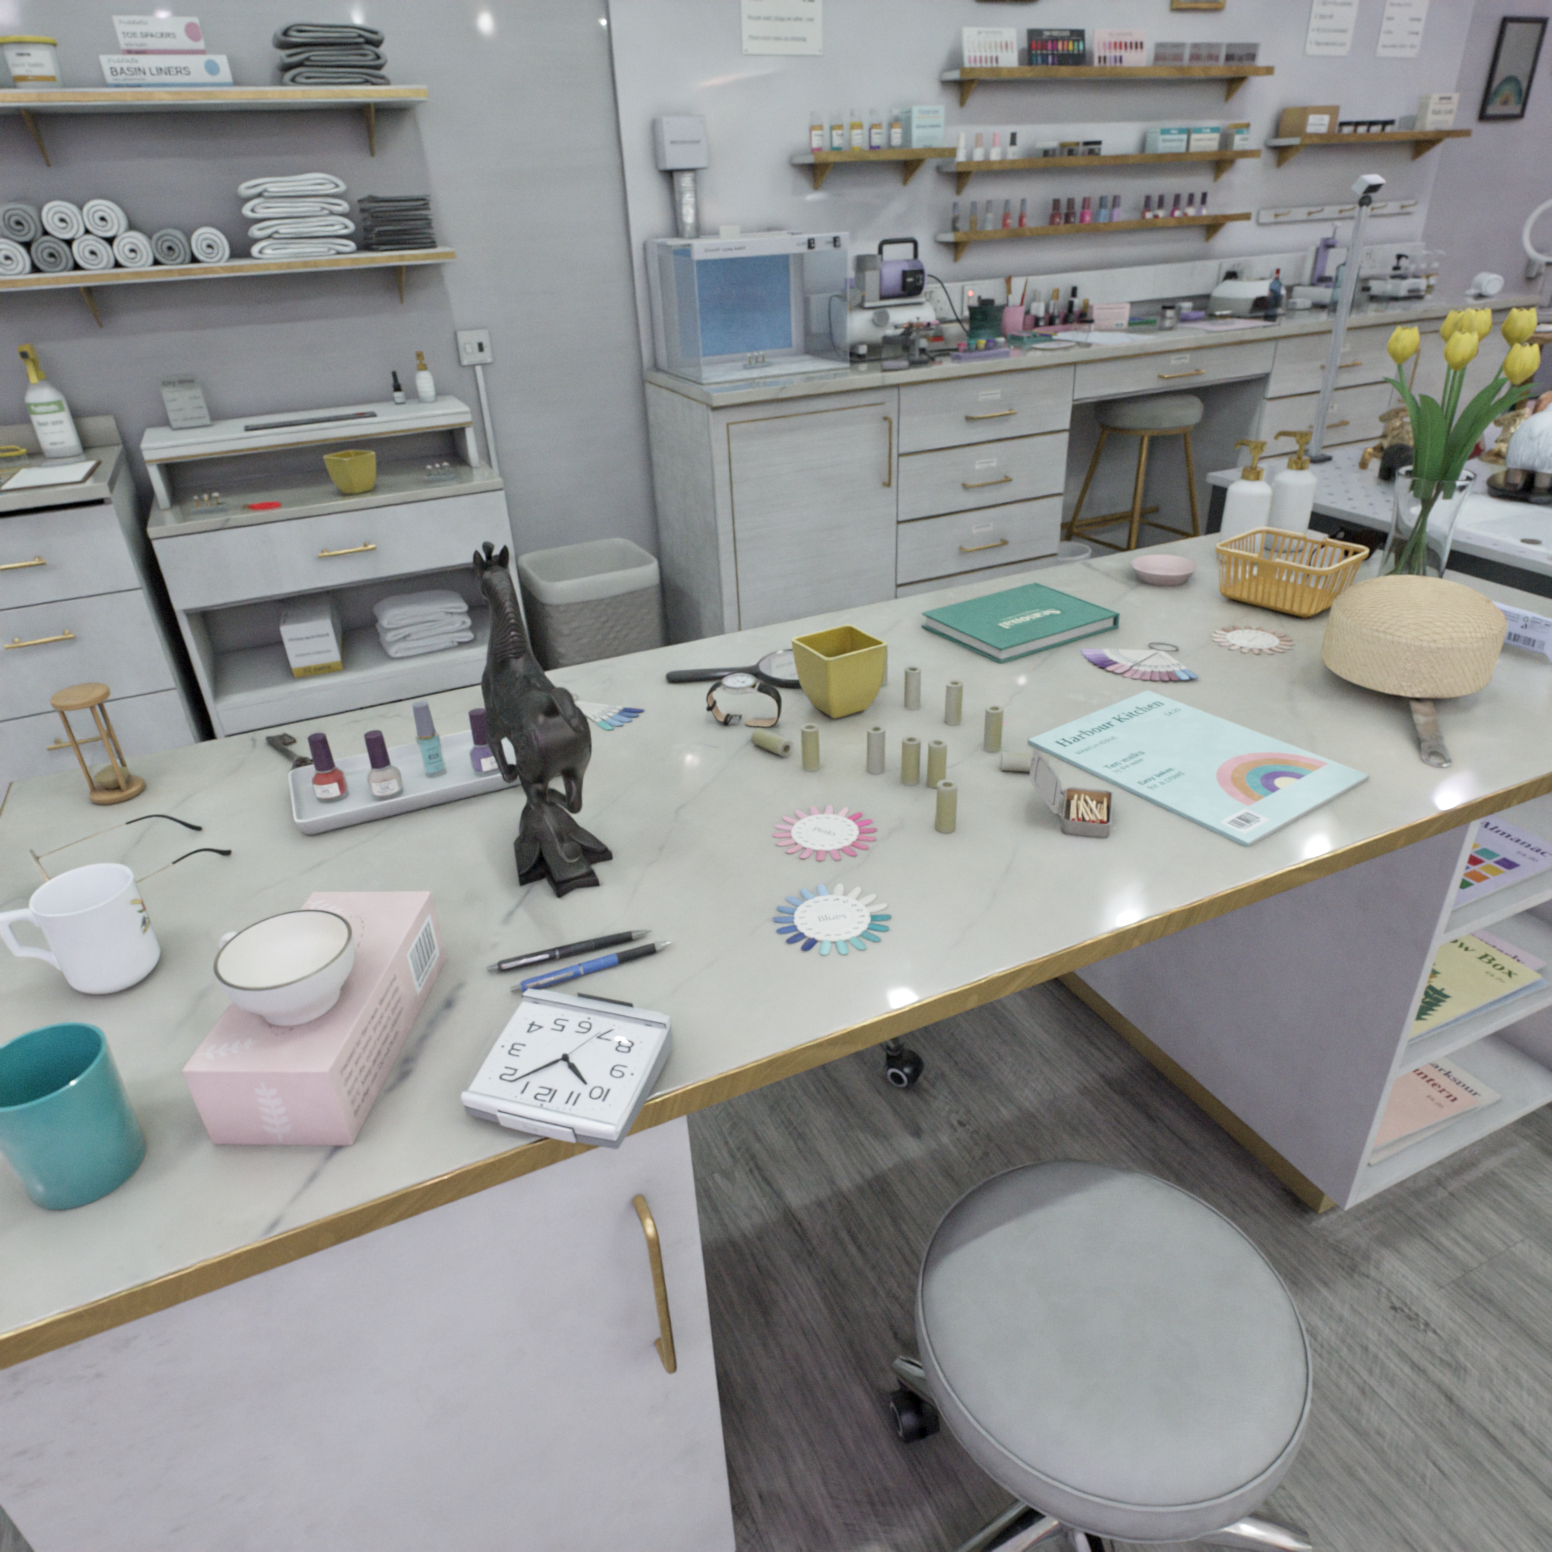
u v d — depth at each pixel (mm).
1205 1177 1625
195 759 1268
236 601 2547
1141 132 3439
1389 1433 1288
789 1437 1313
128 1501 744
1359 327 3526
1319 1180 1499
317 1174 715
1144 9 3267
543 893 994
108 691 1148
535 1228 798
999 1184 1088
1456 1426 1292
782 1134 1733
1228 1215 1564
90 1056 727
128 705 2467
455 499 2627
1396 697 1281
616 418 3141
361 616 3044
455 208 2738
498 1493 916
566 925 949
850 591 3126
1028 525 3298
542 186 2801
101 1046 695
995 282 3393
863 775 1166
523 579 3050
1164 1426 866
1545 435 2132
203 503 2557
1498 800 1088
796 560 3005
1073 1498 851
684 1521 1061
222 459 2727
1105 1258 1003
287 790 1191
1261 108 3588
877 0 2933
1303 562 1727
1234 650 1425
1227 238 3754
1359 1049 1378
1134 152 3459
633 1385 931
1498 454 2497
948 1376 932
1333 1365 1363
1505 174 4206
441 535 2650
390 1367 796
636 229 2922
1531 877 1347
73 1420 695
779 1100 1798
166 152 2448
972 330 3159
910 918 937
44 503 2215
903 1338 1419
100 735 1149
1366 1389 1335
